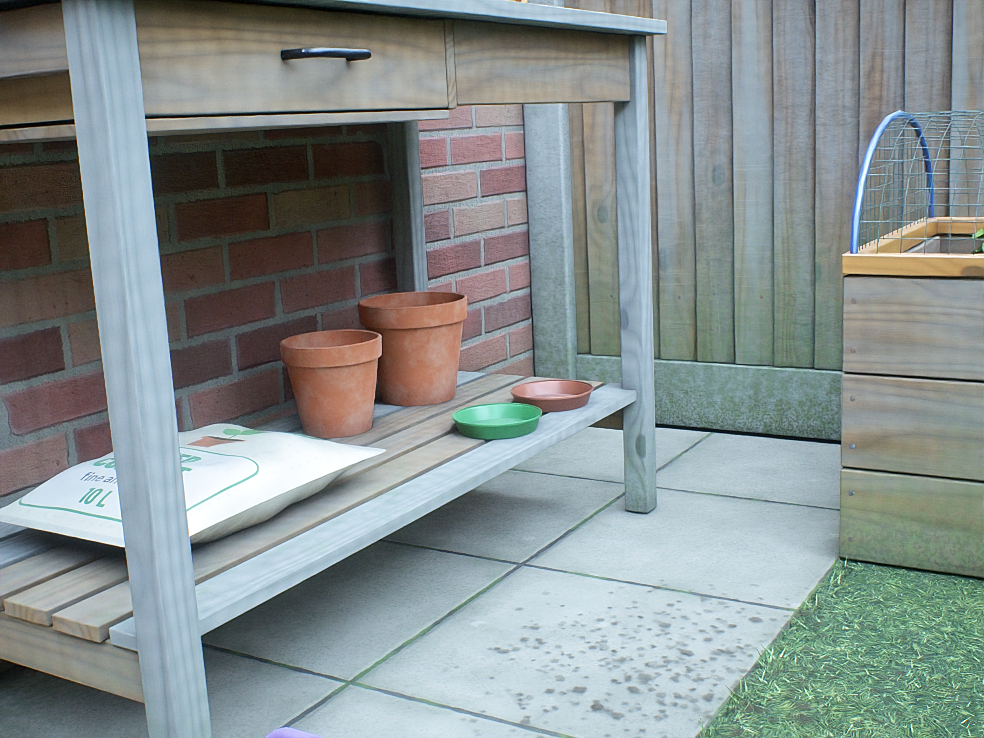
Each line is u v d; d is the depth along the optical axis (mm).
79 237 1639
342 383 1790
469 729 1367
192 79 1094
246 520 1371
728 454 2418
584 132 2641
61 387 1629
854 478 1778
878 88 2298
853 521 1792
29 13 1037
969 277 1654
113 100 1003
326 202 2100
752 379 2548
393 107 1368
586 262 2716
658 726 1351
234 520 1342
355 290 2189
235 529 1368
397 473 1616
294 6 1239
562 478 2315
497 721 1382
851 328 1735
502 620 1665
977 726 1310
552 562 1875
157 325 1063
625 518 2064
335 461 1494
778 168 2431
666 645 1559
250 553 1336
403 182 2200
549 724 1369
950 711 1347
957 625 1569
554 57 1699
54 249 1604
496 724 1375
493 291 2619
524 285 2738
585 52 1782
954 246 2187
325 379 1784
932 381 1689
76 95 1013
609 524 2038
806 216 2427
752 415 2565
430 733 1362
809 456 2374
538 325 2768
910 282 1677
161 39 1058
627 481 2081
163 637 1099
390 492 1533
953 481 1702
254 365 1966
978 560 1705
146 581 1095
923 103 2260
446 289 2455
